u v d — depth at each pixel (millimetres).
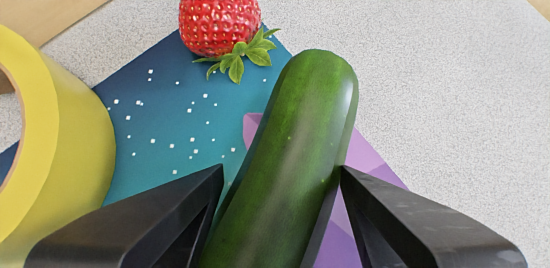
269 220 124
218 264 118
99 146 155
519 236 176
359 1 204
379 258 112
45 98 128
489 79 196
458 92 193
